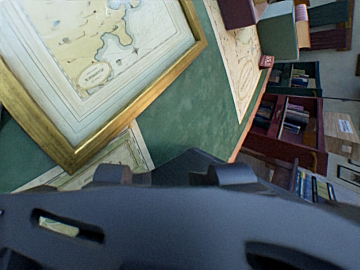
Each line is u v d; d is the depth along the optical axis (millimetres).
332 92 1782
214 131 323
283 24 453
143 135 209
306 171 2559
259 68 542
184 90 262
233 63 389
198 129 286
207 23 317
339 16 1403
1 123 120
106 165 80
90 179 163
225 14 347
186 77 266
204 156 237
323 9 1478
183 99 260
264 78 597
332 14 1434
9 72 113
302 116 1318
